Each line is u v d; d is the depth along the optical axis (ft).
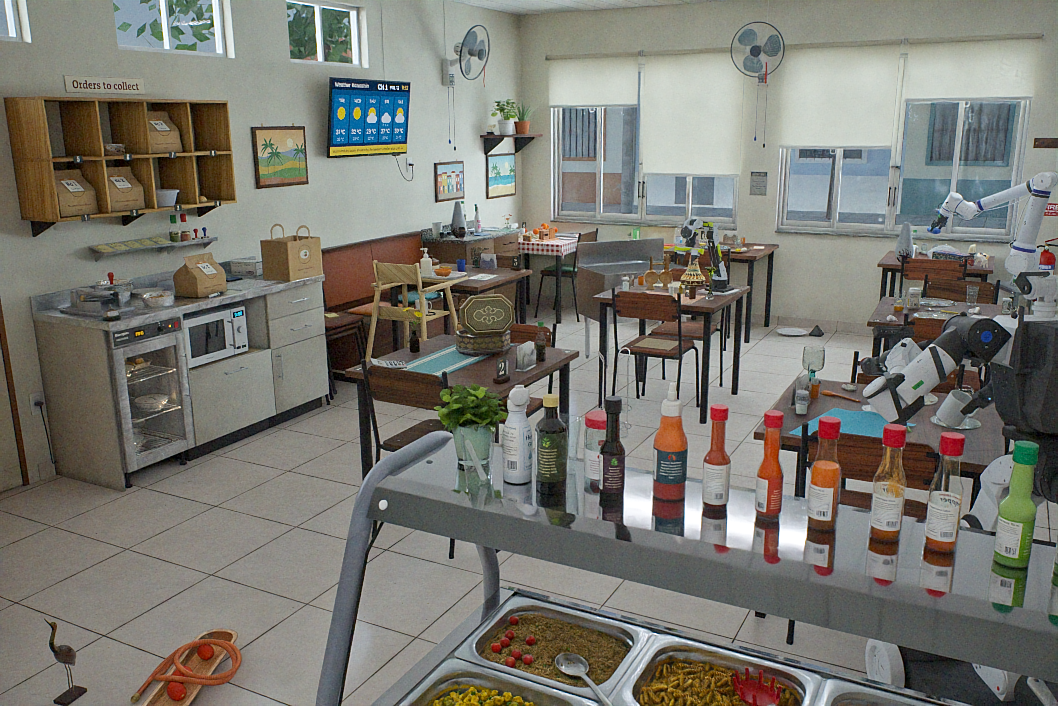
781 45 25.101
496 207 28.864
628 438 17.603
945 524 4.138
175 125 16.796
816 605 3.949
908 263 22.110
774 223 26.564
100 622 11.249
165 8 17.303
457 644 5.861
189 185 16.975
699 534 4.398
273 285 17.646
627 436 17.715
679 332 17.825
